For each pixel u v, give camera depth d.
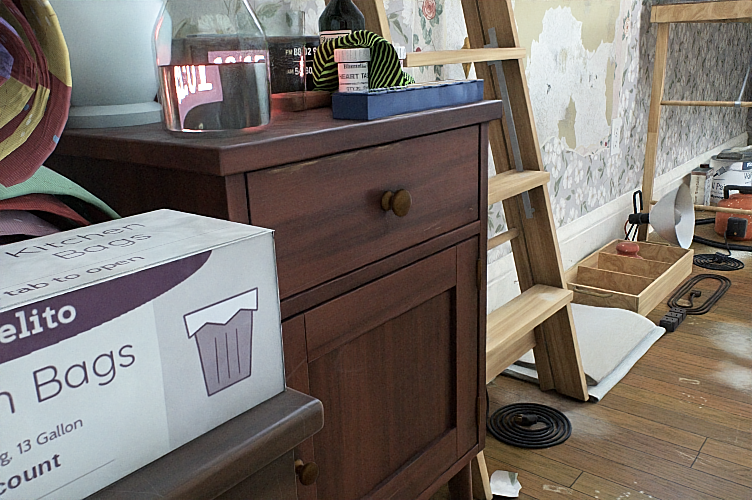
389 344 0.728
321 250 0.609
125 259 0.347
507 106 1.276
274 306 0.407
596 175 2.115
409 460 0.795
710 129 3.114
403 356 0.753
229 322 0.381
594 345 1.504
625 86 2.189
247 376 0.399
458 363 0.838
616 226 2.273
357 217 0.642
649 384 1.429
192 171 0.516
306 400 0.413
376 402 0.726
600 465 1.165
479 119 0.762
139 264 0.337
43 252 0.367
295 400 0.413
